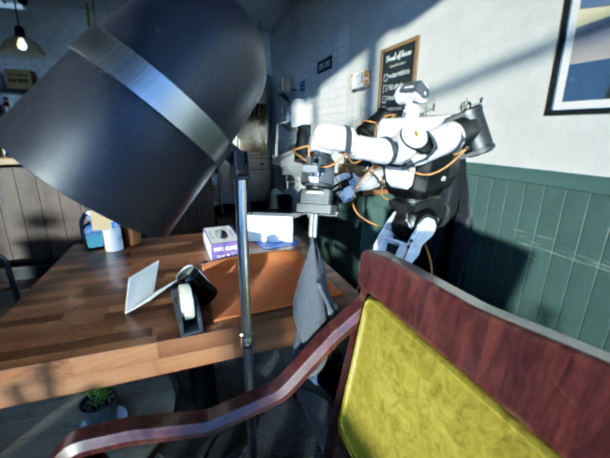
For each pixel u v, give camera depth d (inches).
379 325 25.50
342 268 97.91
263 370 65.63
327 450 33.64
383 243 50.41
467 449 16.74
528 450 14.33
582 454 12.70
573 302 51.94
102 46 16.03
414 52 82.36
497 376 16.52
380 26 95.79
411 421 20.95
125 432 23.54
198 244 55.17
